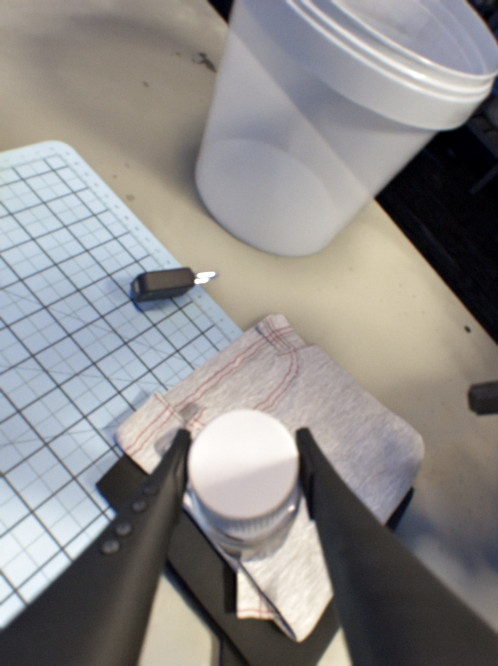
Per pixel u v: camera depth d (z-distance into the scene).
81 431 0.249
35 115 0.352
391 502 0.275
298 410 0.297
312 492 0.104
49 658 0.052
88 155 0.354
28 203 0.307
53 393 0.252
